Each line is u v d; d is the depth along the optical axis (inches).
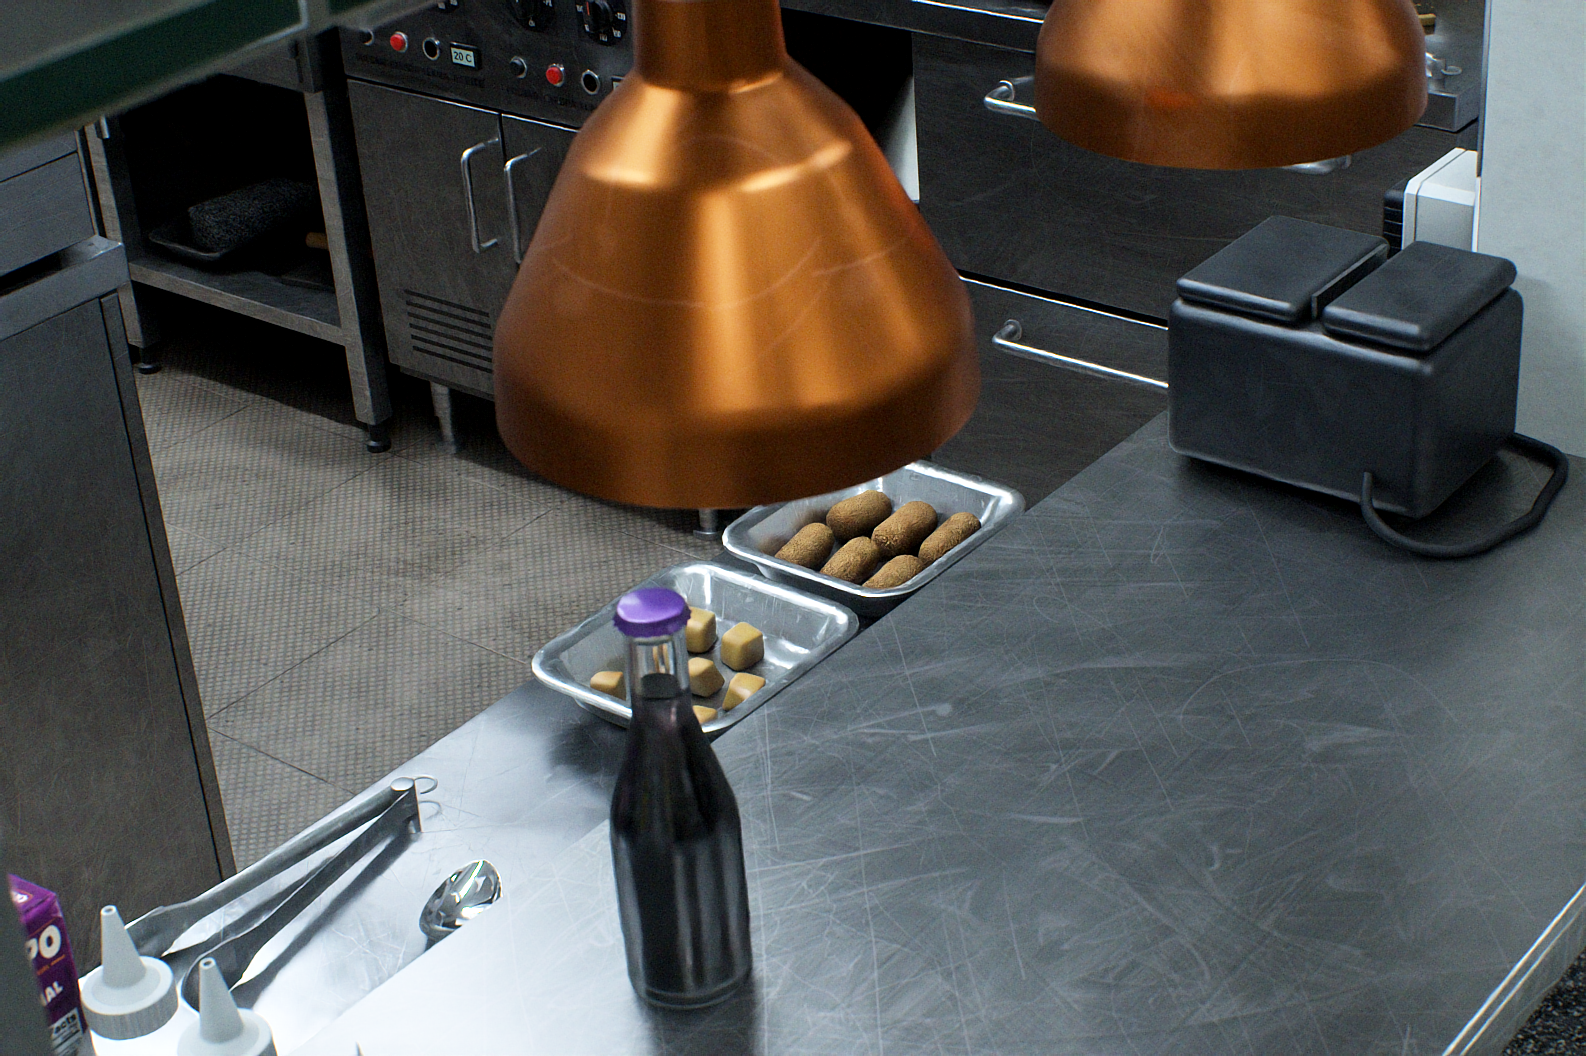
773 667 68.27
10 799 99.83
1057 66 45.80
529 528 148.86
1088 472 61.49
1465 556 57.01
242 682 136.46
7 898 20.60
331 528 150.46
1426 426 56.75
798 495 35.18
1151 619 55.63
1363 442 57.77
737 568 70.00
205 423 163.51
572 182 35.74
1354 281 59.21
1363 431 57.65
